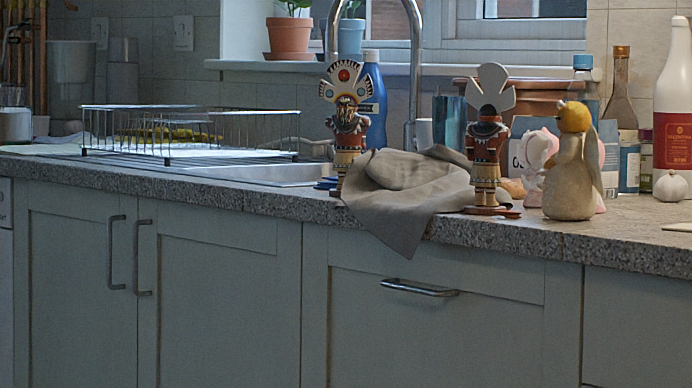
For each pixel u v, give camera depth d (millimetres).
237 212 2629
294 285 2512
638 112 2687
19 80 4304
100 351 3028
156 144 3376
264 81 3558
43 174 3080
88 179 2940
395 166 2401
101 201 2986
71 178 2991
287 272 2525
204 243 2725
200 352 2750
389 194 2307
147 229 2859
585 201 2108
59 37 4289
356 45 3358
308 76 3428
